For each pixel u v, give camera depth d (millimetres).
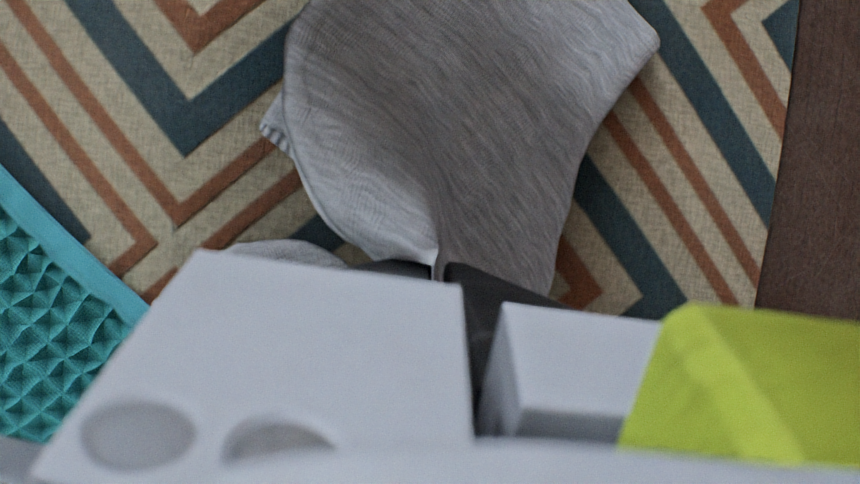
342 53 120
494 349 55
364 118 113
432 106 129
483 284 99
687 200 164
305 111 109
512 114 139
